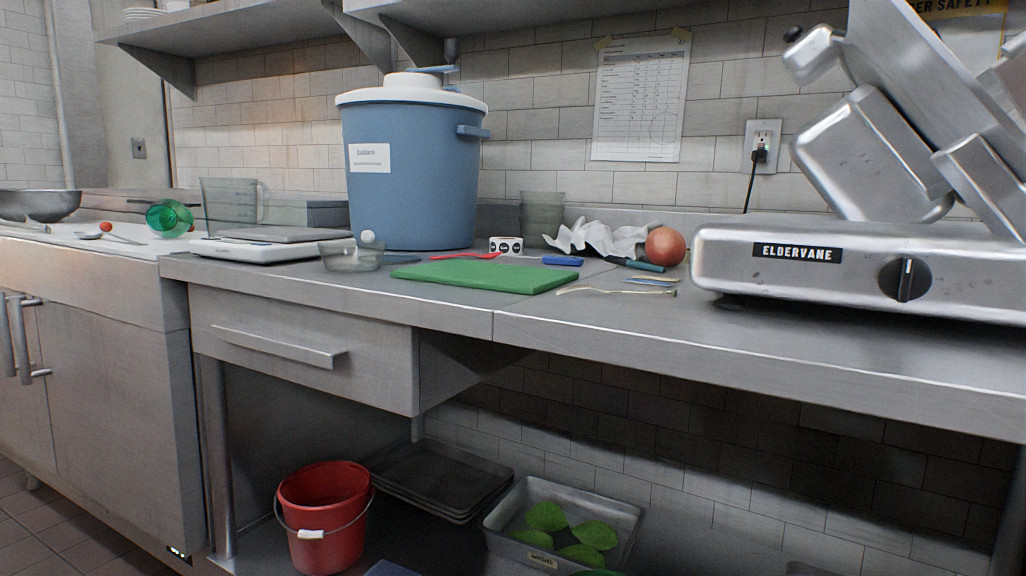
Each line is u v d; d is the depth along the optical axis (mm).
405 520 1300
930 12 981
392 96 1099
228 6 1509
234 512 1152
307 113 1835
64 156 2777
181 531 1140
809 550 1224
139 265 1059
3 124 2575
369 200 1178
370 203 1178
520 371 1550
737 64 1155
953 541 1084
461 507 1309
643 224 1284
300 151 1880
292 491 1177
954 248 541
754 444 1251
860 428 1138
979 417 429
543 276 836
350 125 1170
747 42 1139
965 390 431
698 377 537
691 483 1342
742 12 1136
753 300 752
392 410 790
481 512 1340
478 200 1538
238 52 1970
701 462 1321
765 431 1235
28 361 1318
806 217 878
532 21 1330
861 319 654
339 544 1101
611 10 1232
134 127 3058
